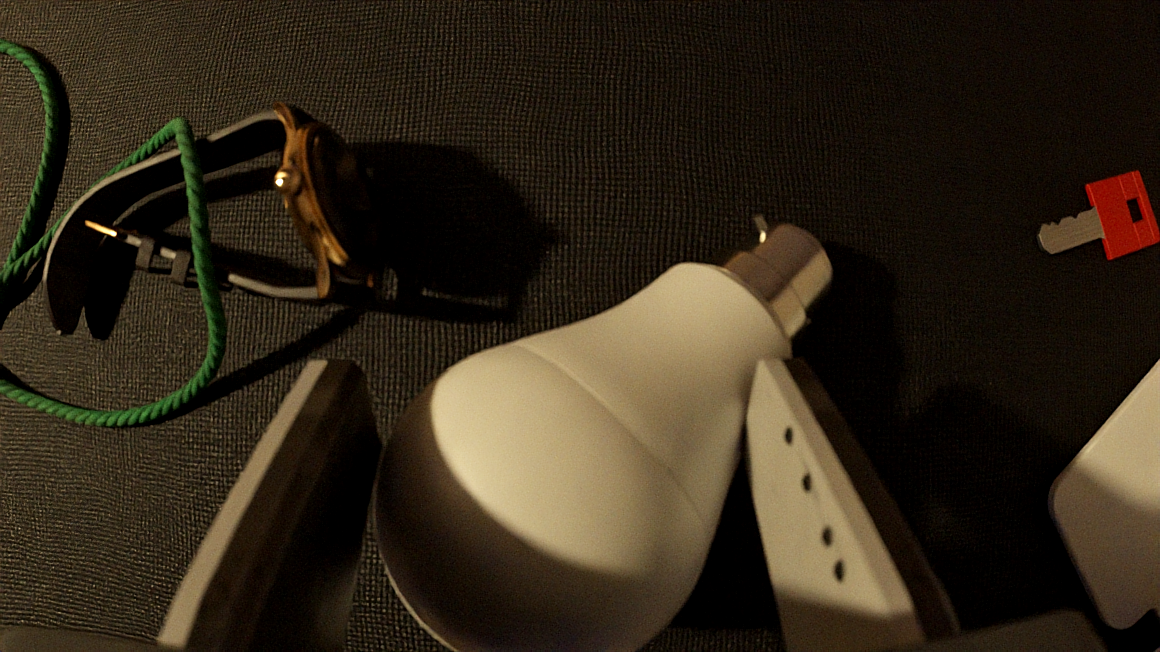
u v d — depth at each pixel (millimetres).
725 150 152
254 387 146
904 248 150
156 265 148
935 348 148
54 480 143
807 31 155
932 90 154
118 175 129
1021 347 149
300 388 91
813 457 79
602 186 151
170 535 142
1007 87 155
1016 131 154
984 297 150
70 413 140
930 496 145
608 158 151
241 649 53
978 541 144
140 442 144
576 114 152
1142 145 154
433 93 152
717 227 150
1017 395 148
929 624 55
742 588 143
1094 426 147
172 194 150
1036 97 155
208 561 60
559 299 148
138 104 152
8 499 142
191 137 123
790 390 93
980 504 145
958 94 154
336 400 90
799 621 81
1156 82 156
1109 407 148
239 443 145
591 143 151
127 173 129
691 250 150
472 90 152
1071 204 152
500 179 150
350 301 134
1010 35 156
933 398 147
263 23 154
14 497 142
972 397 147
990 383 148
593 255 149
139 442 144
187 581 57
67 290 139
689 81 153
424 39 153
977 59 155
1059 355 149
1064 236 149
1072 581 143
